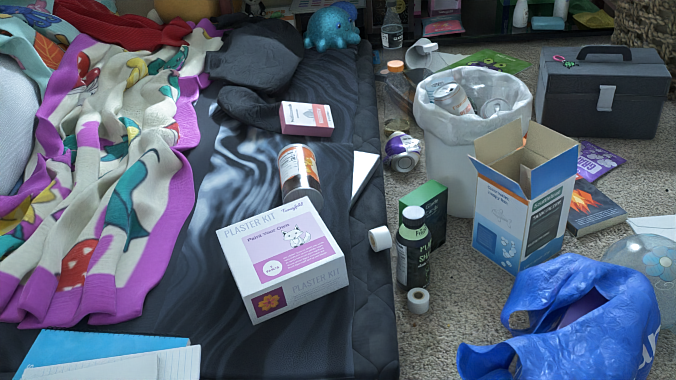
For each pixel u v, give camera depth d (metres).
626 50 1.498
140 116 1.516
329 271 0.967
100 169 1.318
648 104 1.483
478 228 1.221
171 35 1.779
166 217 1.154
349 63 1.755
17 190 1.292
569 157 1.084
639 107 1.492
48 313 0.964
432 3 2.199
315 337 0.937
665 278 0.959
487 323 1.098
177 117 1.490
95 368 0.838
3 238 1.071
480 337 1.073
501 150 1.174
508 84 1.304
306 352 0.914
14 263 1.014
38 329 0.952
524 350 0.785
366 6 2.099
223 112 1.497
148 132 1.283
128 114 1.519
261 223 1.036
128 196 1.107
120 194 1.114
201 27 1.888
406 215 1.087
